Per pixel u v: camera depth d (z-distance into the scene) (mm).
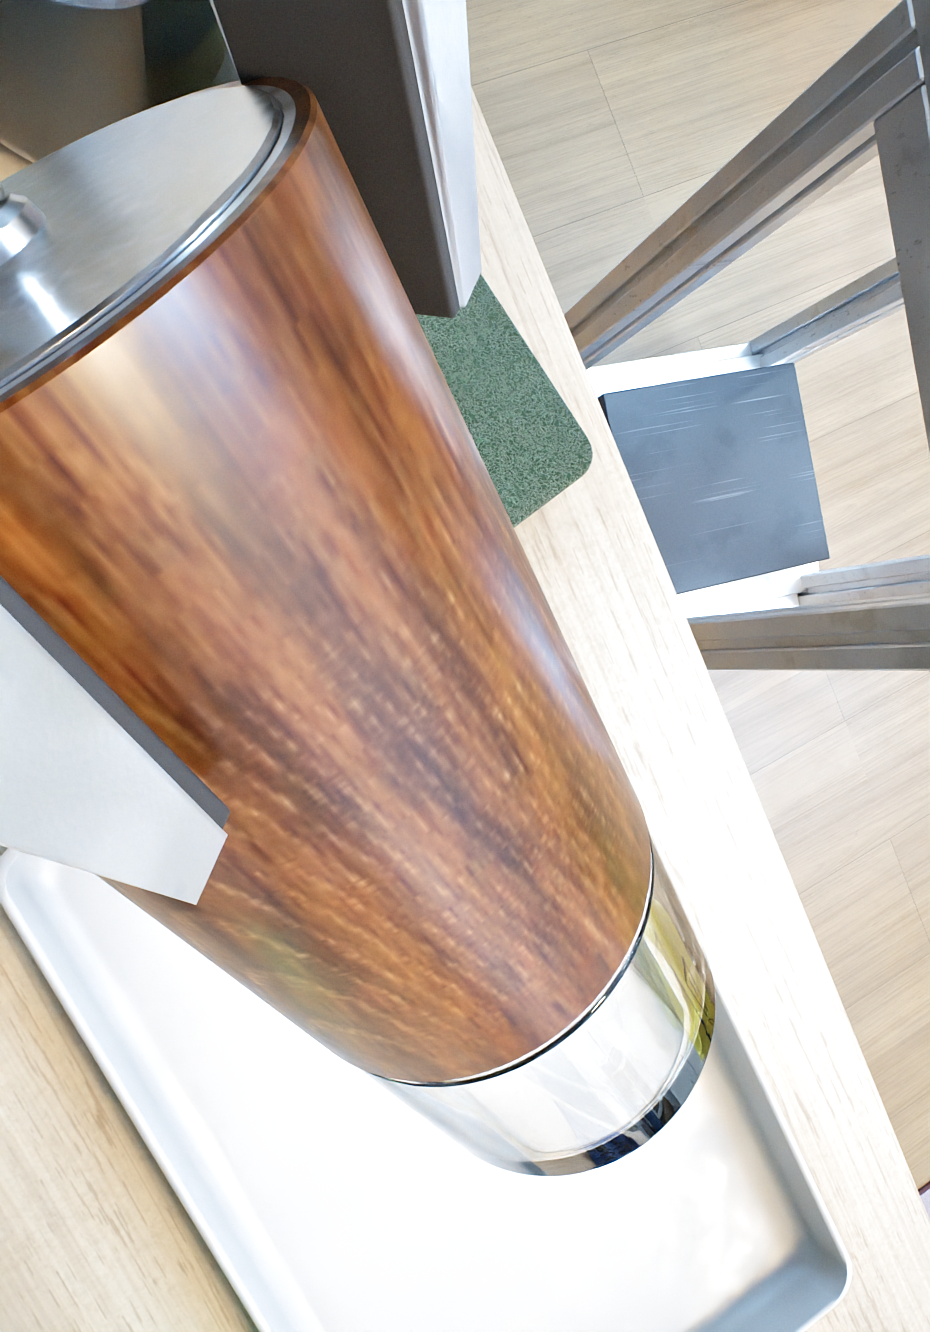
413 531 77
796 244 1318
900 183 482
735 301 1293
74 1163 272
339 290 67
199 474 61
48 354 56
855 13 1334
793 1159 320
